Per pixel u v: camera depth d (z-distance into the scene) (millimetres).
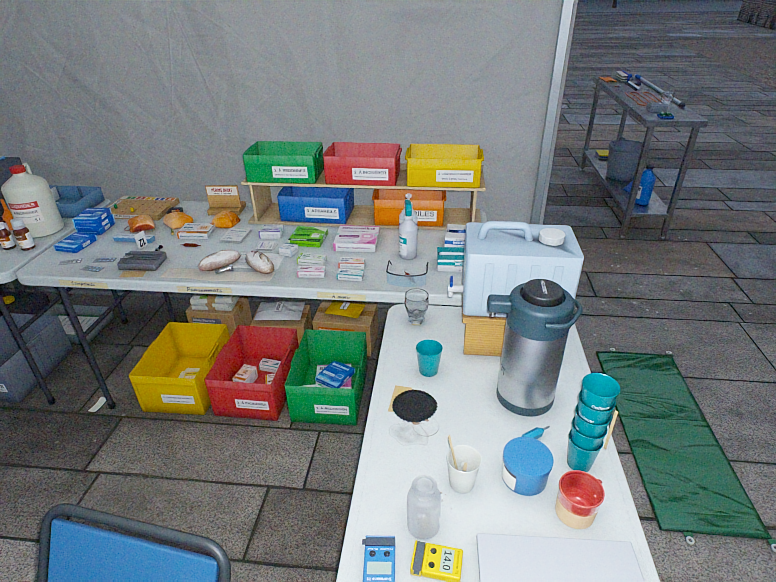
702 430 2206
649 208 3709
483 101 2282
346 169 2126
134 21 2235
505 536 1014
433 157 2259
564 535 1040
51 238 2212
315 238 2121
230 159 2535
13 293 2980
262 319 2634
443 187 2123
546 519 1070
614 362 2582
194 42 2256
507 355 1260
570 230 1458
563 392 1383
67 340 2701
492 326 1454
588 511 1009
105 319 2910
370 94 2292
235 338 2516
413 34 2175
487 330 1464
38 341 2508
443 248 1979
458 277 1893
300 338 2668
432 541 1033
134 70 2350
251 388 2206
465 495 1121
